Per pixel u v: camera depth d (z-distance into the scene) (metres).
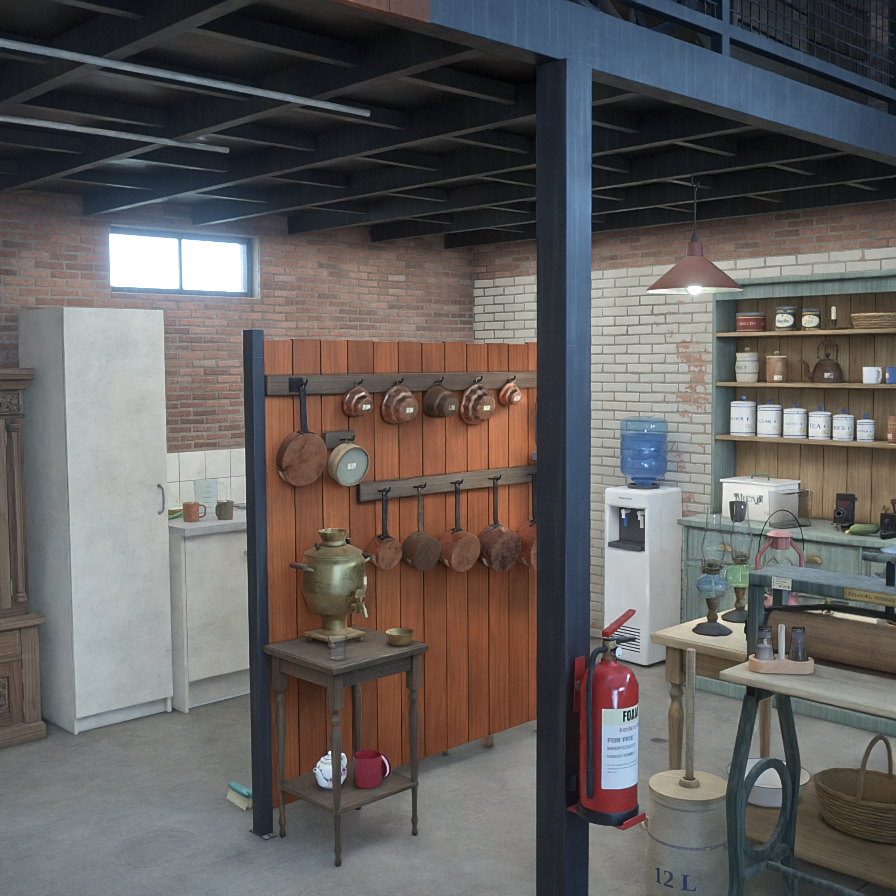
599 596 6.700
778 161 4.059
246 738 4.960
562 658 2.773
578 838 2.838
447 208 5.326
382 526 4.167
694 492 6.170
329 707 3.641
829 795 3.464
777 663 2.726
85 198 5.388
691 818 3.047
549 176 2.718
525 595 4.836
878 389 5.346
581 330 2.747
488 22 2.503
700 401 6.107
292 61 3.047
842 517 5.195
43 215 5.288
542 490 2.791
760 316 5.651
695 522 5.596
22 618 4.900
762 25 3.931
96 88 3.322
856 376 5.424
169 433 5.820
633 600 6.098
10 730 4.855
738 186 4.871
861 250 5.390
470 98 3.459
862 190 5.096
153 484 5.208
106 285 5.531
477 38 2.501
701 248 4.339
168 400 5.803
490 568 4.670
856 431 5.439
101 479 5.023
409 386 4.274
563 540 2.749
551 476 2.767
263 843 3.866
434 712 4.481
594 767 2.687
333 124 3.860
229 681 5.561
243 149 4.297
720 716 5.225
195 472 5.927
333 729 3.643
